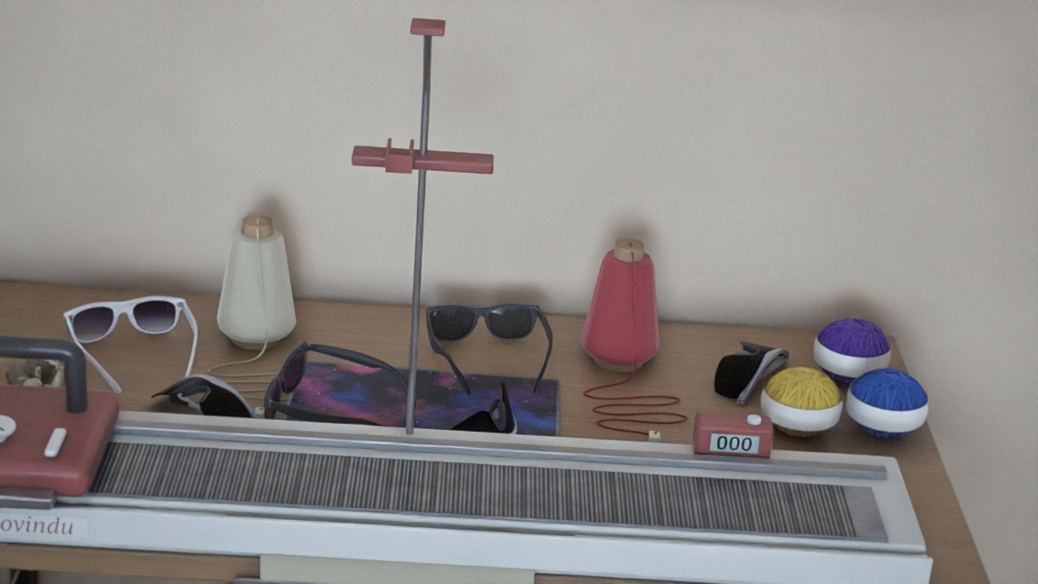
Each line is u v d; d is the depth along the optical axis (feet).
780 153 7.843
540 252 8.030
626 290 7.472
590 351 7.605
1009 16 7.600
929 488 6.968
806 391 7.120
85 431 6.279
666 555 6.170
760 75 7.704
